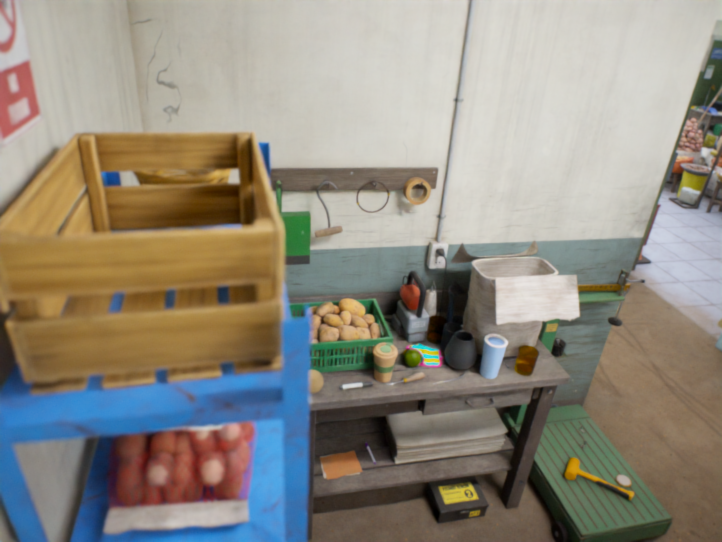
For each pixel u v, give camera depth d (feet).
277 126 6.466
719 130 35.443
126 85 5.334
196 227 3.754
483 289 6.785
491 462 8.156
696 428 10.234
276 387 2.318
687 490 8.877
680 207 21.885
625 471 8.495
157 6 5.584
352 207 7.202
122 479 2.946
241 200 3.492
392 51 6.313
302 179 6.787
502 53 6.596
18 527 2.266
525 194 7.668
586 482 8.253
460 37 6.396
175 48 5.817
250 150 3.350
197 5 5.658
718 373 11.857
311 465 6.943
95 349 2.135
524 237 8.035
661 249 17.880
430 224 7.584
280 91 6.273
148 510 2.977
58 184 2.664
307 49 6.107
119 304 2.822
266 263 2.134
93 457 3.432
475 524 8.096
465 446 8.142
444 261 7.787
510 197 7.640
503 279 6.648
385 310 8.047
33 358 2.087
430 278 8.043
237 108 6.266
